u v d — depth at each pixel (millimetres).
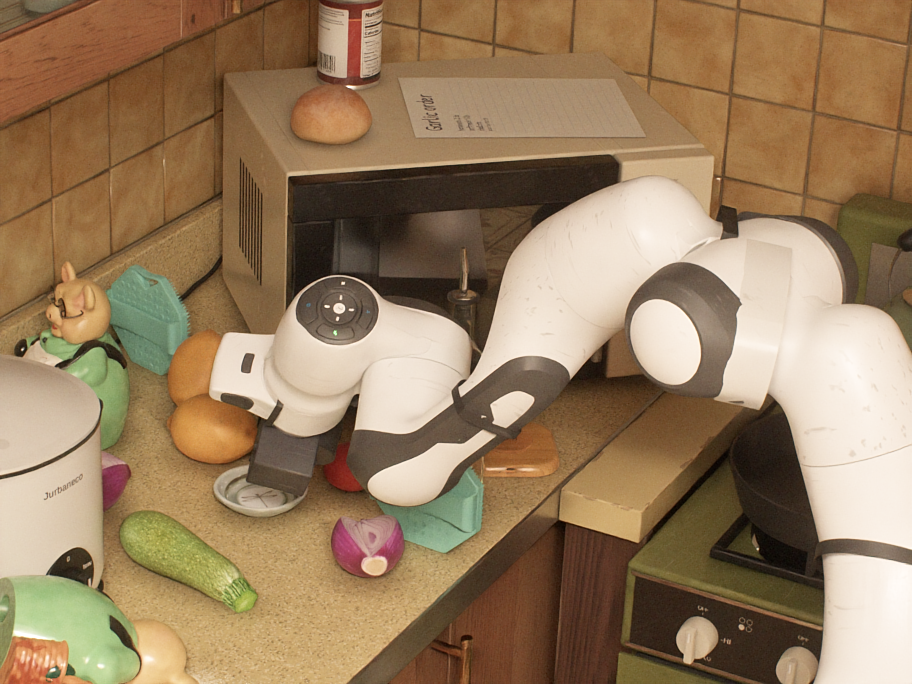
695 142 2634
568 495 2473
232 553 2325
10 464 2066
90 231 2699
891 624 1747
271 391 2147
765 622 2359
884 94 2809
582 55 2896
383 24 3115
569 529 2513
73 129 2619
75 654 1989
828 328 1758
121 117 2700
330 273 2526
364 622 2221
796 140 2887
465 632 2443
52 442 2104
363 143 2586
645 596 2419
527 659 2624
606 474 2507
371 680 2162
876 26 2782
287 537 2359
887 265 2789
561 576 2657
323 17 2722
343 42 2719
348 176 2500
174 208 2850
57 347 2462
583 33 2976
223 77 2879
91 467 2154
